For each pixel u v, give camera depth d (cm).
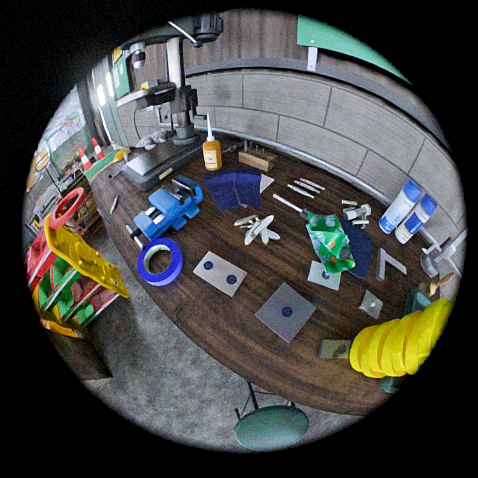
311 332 26.5
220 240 39.9
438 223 32.0
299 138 61.4
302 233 41.3
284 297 30.4
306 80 38.8
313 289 32.2
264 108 59.4
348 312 28.2
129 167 55.4
